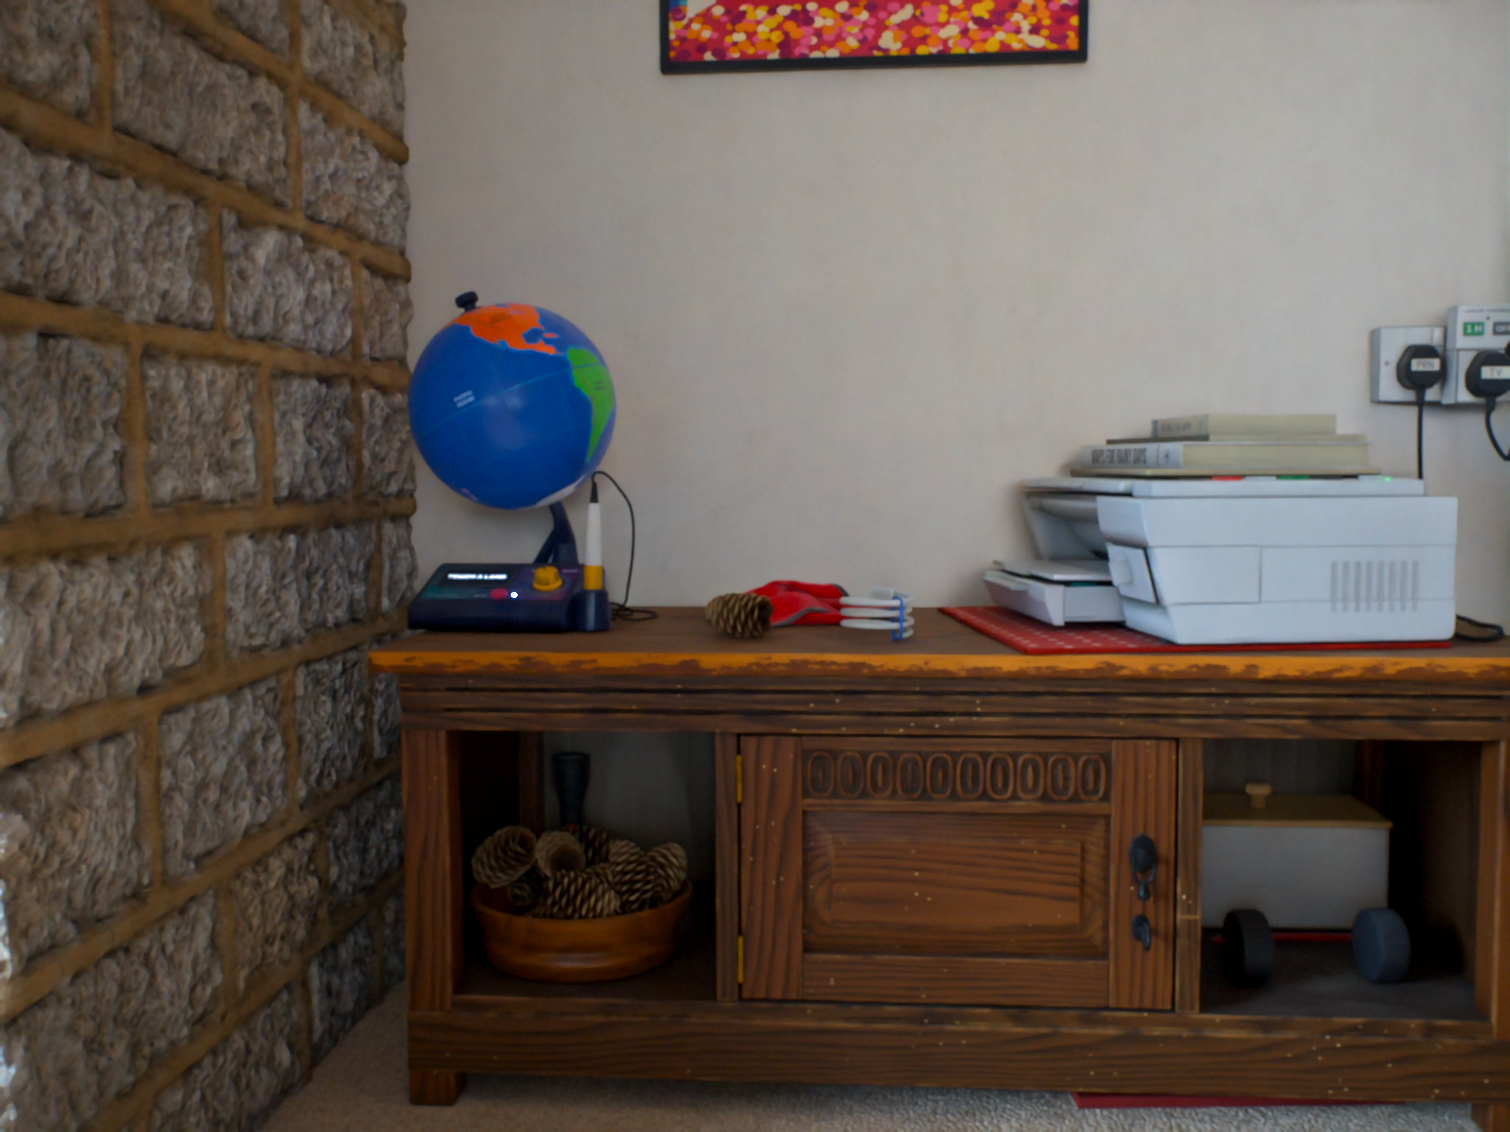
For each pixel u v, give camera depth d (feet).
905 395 5.804
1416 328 5.521
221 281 4.225
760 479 5.877
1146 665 4.321
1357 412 5.663
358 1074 4.942
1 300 3.161
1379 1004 4.534
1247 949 4.622
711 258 5.830
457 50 5.857
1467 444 5.636
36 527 3.307
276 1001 4.655
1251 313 5.670
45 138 3.333
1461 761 4.802
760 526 5.890
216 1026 4.207
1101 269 5.706
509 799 5.663
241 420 4.350
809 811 4.569
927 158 5.731
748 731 4.500
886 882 4.527
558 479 5.077
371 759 5.475
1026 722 4.425
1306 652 4.357
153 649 3.818
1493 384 5.301
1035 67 5.672
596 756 5.914
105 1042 3.638
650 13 5.782
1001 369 5.765
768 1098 4.738
